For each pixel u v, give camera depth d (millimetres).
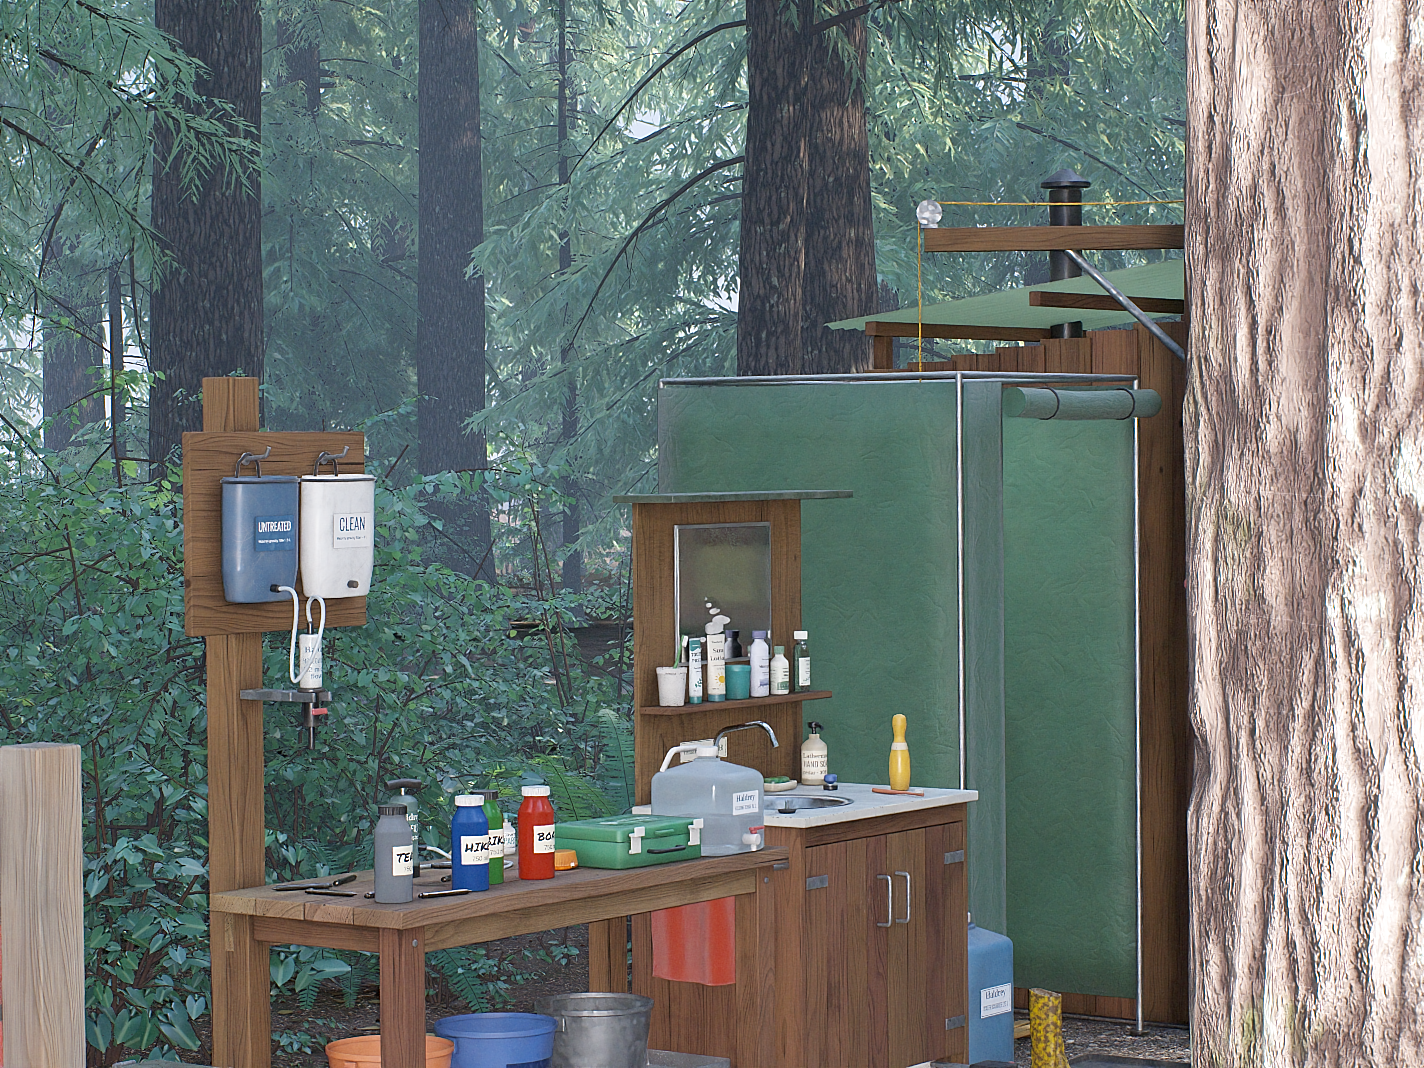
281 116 34586
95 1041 9699
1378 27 1757
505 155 35529
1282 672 1821
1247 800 1843
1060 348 10790
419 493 34118
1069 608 10605
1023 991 10932
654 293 29115
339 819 13202
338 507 7807
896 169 27391
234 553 7582
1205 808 1893
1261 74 1818
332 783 12659
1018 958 10756
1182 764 10570
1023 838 10726
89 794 13041
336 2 37268
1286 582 1819
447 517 33847
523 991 11444
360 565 7875
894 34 27432
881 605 9818
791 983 8562
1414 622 1756
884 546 9804
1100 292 11131
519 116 35644
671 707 8806
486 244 29647
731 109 29339
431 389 33902
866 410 9821
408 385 37279
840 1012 8681
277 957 10291
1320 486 1797
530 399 29359
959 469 9652
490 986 11053
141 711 11978
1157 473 10602
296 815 12966
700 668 8945
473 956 11387
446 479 12984
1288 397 1813
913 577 9750
